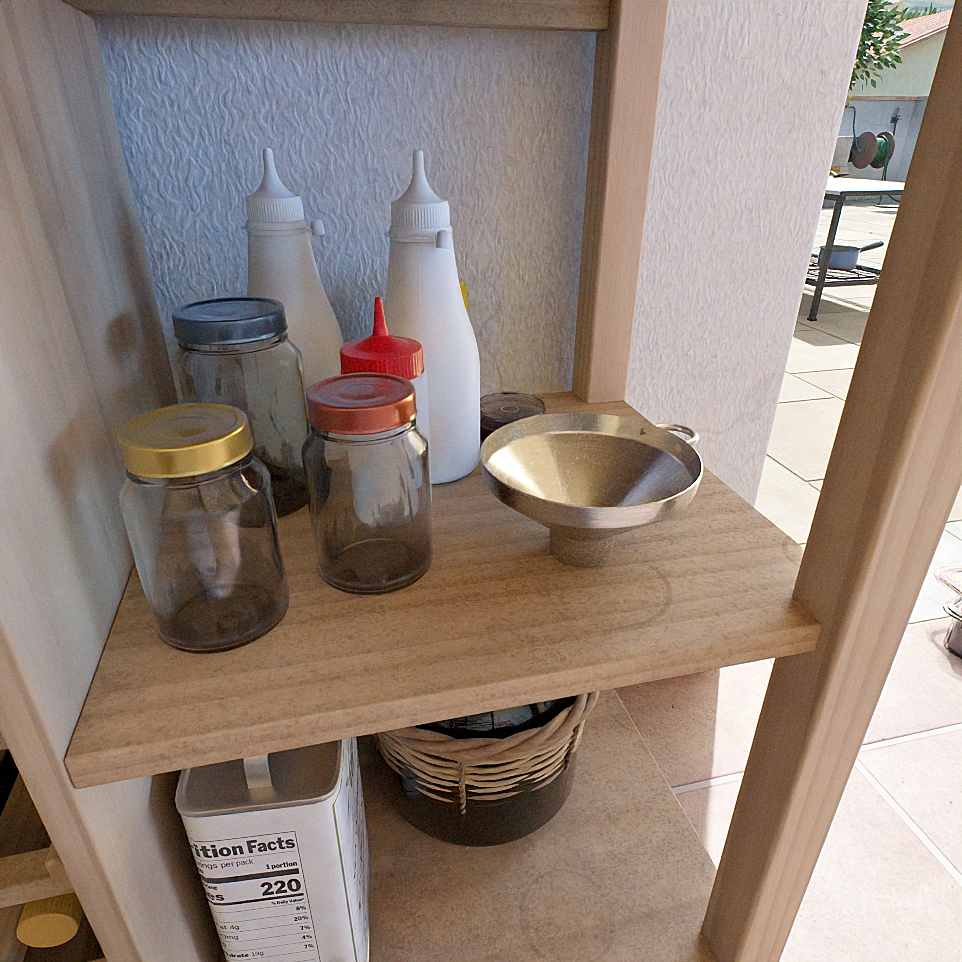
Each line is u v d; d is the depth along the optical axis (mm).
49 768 300
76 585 339
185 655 360
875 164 7148
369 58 561
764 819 461
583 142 632
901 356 311
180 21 521
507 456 456
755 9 616
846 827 775
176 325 427
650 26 545
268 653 362
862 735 418
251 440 346
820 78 658
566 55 596
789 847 459
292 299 506
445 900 592
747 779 476
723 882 525
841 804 802
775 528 476
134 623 383
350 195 605
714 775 837
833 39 644
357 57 559
